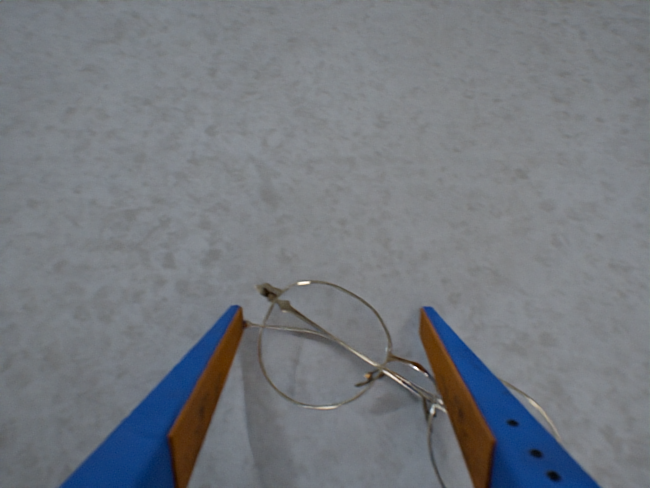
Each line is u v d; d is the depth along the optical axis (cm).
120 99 24.2
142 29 26.4
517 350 18.4
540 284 19.6
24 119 23.6
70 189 21.8
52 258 20.3
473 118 23.5
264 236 20.7
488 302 19.3
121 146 22.9
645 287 19.5
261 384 17.9
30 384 18.0
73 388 17.9
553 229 20.8
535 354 18.4
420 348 18.5
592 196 21.5
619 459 16.7
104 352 18.5
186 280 19.8
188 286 19.7
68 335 18.8
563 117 23.5
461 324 18.9
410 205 21.3
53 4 27.3
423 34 26.1
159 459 9.7
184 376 12.6
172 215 21.2
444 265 20.0
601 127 23.2
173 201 21.5
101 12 27.0
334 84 24.5
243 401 17.7
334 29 26.3
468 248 20.4
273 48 25.7
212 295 19.5
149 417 10.7
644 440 17.0
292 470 16.6
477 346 18.5
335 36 26.1
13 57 25.5
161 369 18.2
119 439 9.9
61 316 19.2
